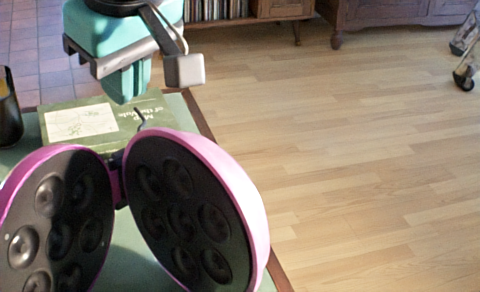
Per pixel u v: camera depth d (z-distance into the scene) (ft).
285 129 8.143
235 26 11.080
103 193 2.484
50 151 2.102
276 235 6.380
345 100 8.884
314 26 11.246
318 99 8.873
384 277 5.894
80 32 1.524
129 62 1.646
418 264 6.054
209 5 9.539
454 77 9.395
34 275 2.191
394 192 7.065
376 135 8.108
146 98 3.691
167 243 2.507
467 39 10.257
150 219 2.588
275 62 9.856
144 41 1.639
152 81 9.159
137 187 2.496
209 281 2.386
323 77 9.477
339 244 6.289
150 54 1.723
